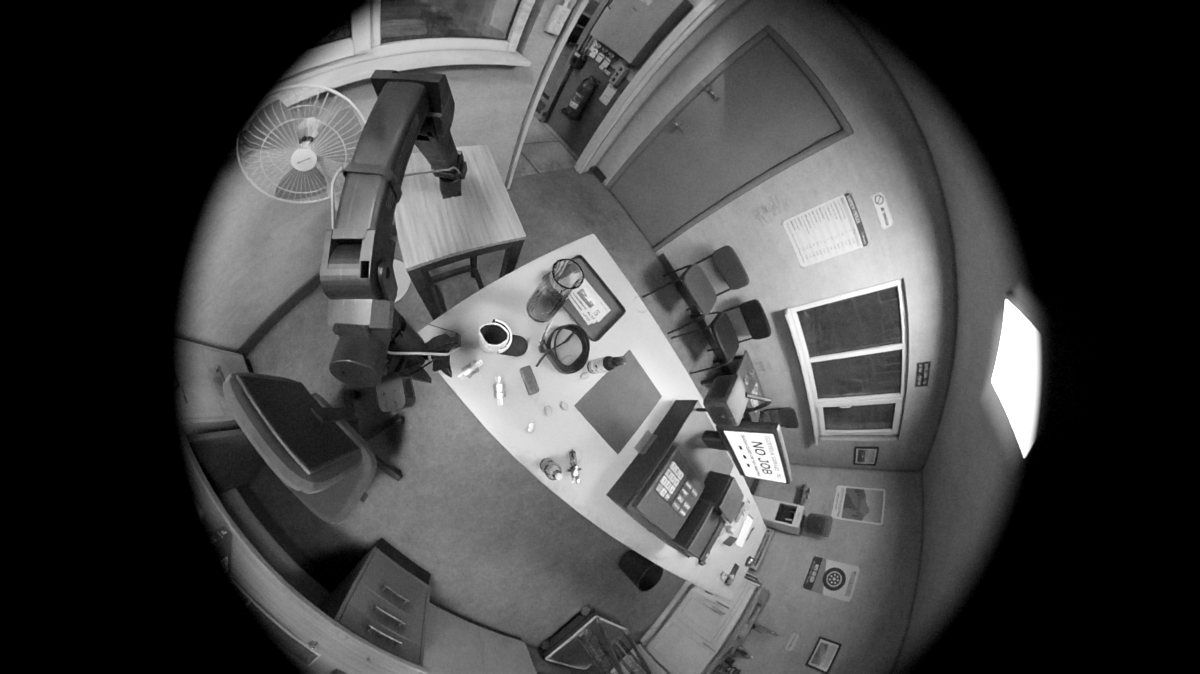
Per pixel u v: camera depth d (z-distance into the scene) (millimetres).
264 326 426
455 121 620
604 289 683
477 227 466
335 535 562
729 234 1627
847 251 1017
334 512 405
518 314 539
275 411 201
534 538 1253
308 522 472
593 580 1404
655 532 555
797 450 2503
